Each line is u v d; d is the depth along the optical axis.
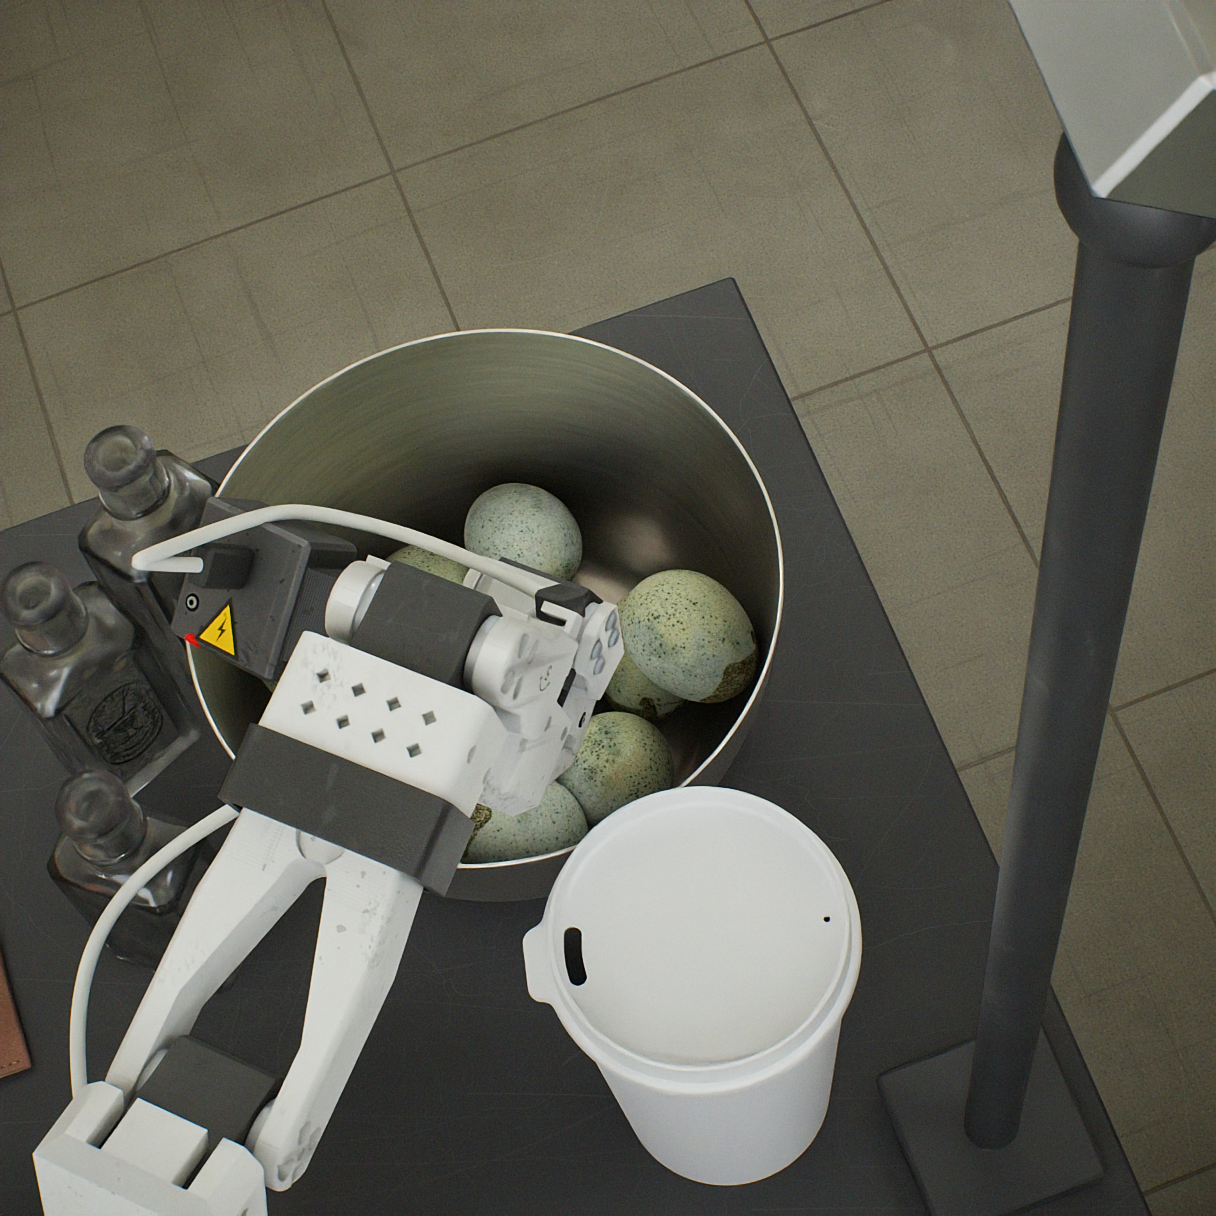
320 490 0.938
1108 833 1.806
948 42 2.125
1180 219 0.364
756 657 0.889
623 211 2.081
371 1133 0.890
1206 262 2.006
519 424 0.947
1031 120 2.082
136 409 2.045
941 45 2.124
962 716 1.857
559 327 2.038
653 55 2.149
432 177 2.116
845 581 0.966
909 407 1.974
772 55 2.137
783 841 0.753
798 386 1.993
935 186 2.062
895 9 2.146
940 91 2.103
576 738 0.809
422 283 2.070
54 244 2.126
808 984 0.733
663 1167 0.875
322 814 0.641
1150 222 0.365
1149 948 1.766
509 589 0.732
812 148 2.091
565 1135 0.883
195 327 2.074
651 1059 0.728
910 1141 0.858
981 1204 0.846
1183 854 1.793
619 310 2.040
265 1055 0.907
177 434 2.031
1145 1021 1.743
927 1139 0.857
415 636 0.659
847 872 0.915
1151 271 0.382
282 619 0.725
